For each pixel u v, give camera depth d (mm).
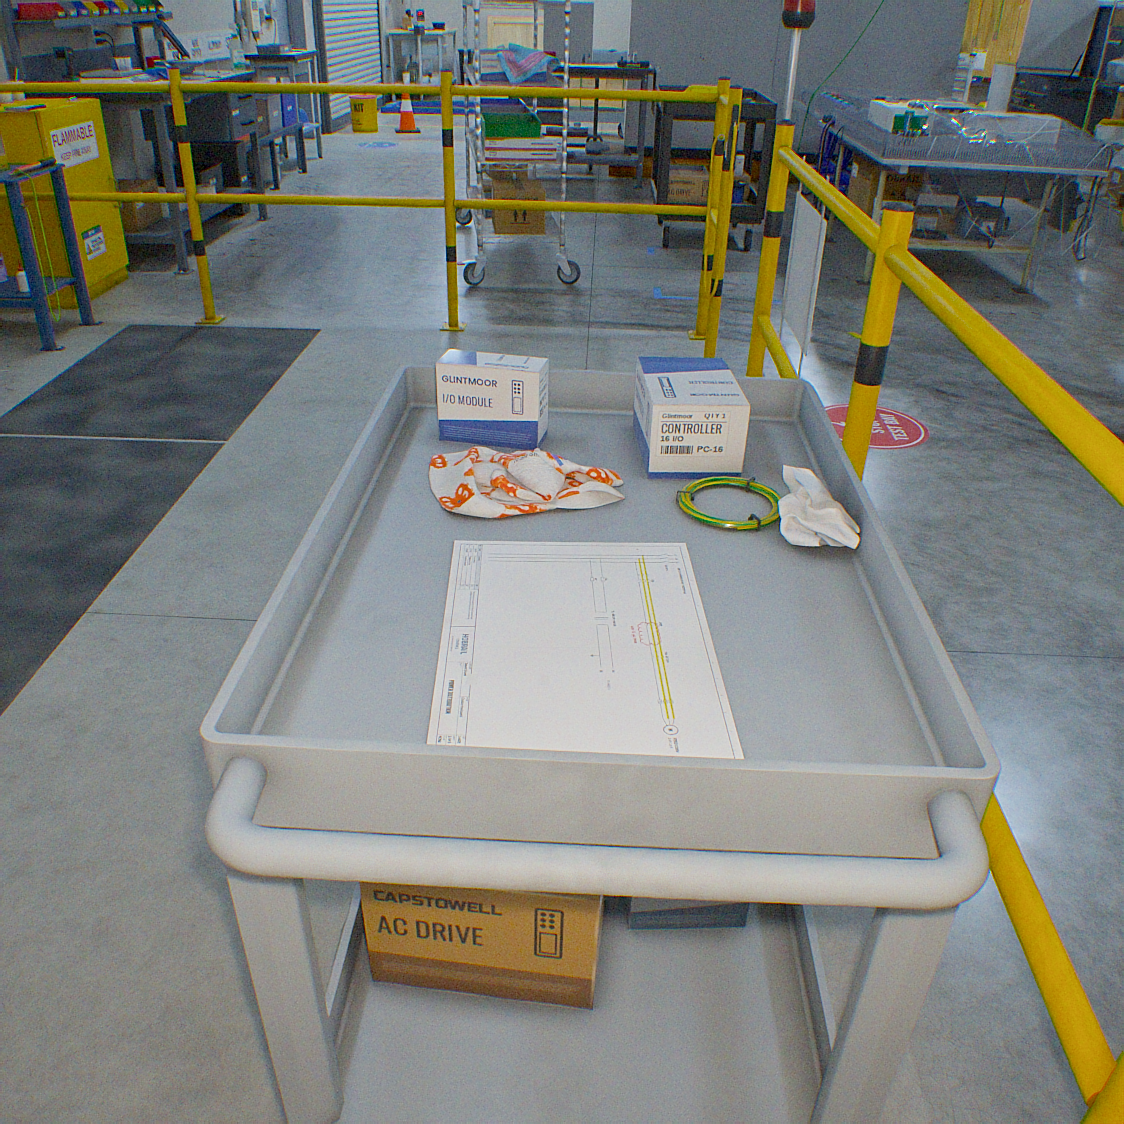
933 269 5644
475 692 921
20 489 2944
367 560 1127
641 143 7502
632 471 1349
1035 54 7833
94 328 4347
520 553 1146
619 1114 1147
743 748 862
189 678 2175
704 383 1342
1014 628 2421
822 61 7897
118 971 1520
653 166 6315
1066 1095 1372
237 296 4817
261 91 3938
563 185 4854
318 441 3308
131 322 4429
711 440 1302
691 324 4556
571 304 4796
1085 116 7194
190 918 1614
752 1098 1167
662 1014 1265
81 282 4287
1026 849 1786
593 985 1240
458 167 8405
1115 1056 1425
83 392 3648
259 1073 1383
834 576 1120
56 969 1518
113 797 1850
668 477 1328
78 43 5324
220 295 4829
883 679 953
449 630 1008
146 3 5613
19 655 2220
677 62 7958
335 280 5102
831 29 7770
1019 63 7880
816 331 4516
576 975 1234
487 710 899
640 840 791
